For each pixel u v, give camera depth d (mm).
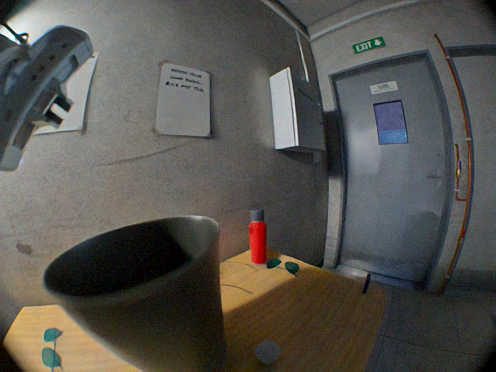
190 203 519
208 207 567
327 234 1406
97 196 309
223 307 339
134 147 384
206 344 131
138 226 235
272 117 800
